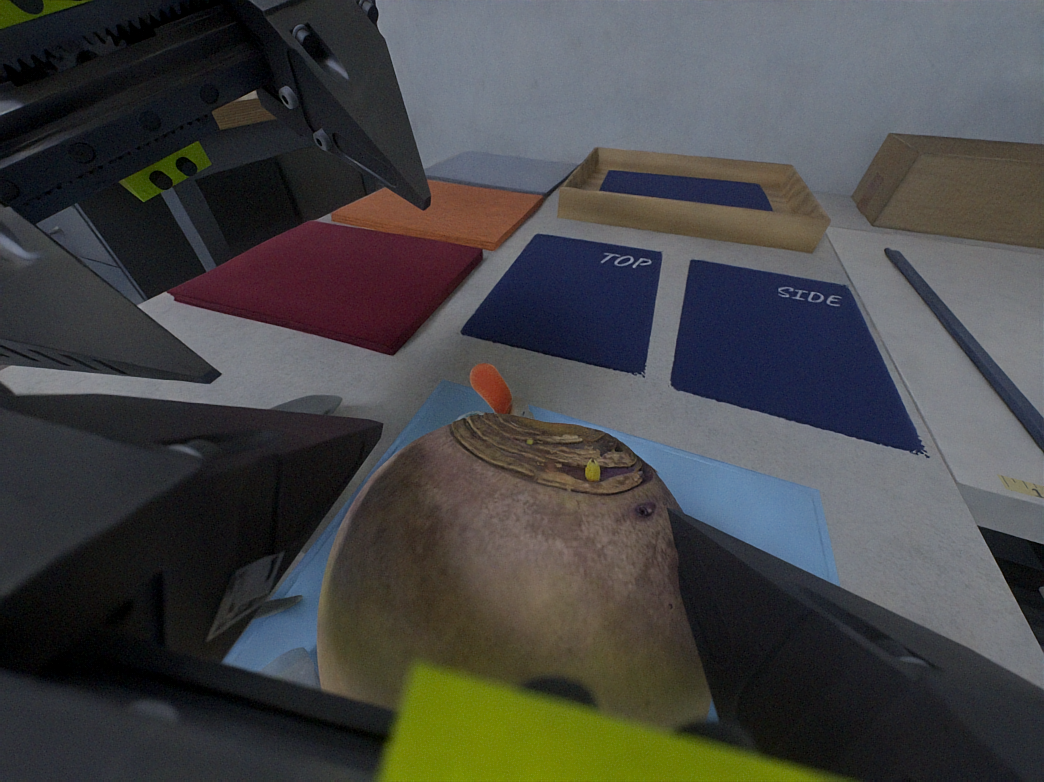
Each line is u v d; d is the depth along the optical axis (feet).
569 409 1.092
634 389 1.155
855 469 0.954
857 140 2.394
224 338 1.317
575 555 0.275
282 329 1.360
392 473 0.352
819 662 0.182
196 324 1.376
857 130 2.366
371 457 0.963
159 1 0.352
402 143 0.427
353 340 1.284
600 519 0.299
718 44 2.351
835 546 0.811
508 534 0.278
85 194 0.398
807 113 2.399
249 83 0.422
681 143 2.734
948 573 0.773
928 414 1.094
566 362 1.244
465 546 0.275
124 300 0.301
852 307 1.507
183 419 0.191
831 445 1.008
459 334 1.350
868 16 2.074
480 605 0.254
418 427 1.029
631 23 2.435
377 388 1.146
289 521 0.215
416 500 0.310
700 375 1.201
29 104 0.315
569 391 1.146
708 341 1.332
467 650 0.246
